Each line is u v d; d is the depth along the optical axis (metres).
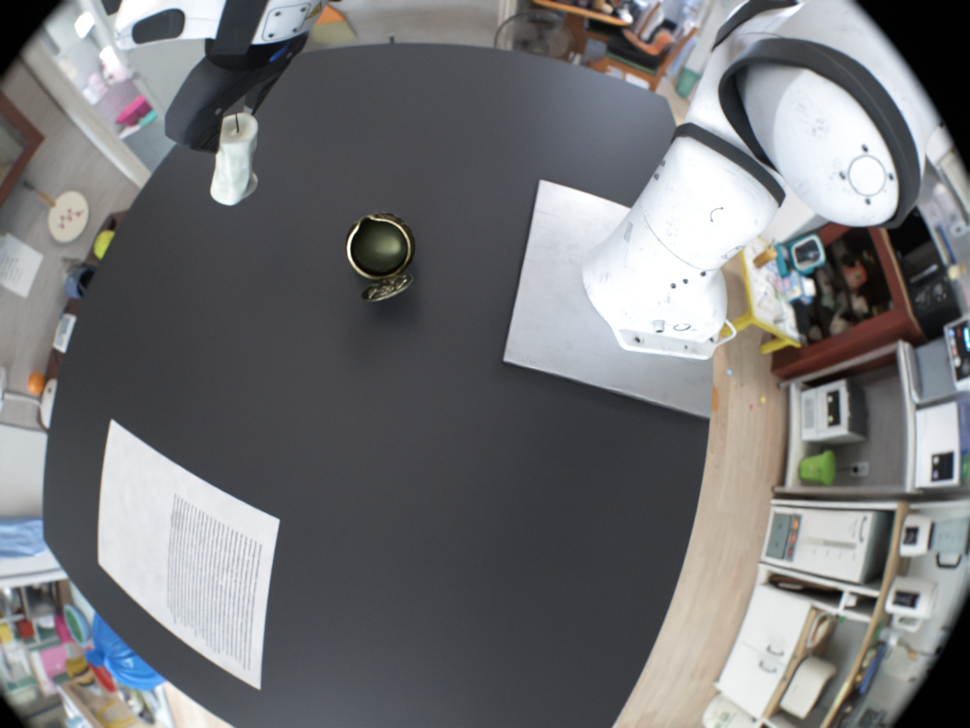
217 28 0.065
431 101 0.494
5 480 0.335
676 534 0.336
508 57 0.549
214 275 0.414
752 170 0.144
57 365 0.501
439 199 0.433
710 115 0.146
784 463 1.194
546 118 0.483
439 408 0.371
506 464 0.358
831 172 0.056
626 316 0.342
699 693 0.930
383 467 0.357
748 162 0.142
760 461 1.203
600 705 0.283
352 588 0.327
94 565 0.303
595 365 0.367
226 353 0.386
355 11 0.905
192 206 0.453
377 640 0.312
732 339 1.336
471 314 0.394
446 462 0.359
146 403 0.371
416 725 0.281
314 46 1.115
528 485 0.353
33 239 0.338
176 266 0.422
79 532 0.314
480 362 0.382
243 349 0.387
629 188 0.446
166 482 0.347
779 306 1.089
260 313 0.398
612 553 0.334
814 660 0.485
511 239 0.417
